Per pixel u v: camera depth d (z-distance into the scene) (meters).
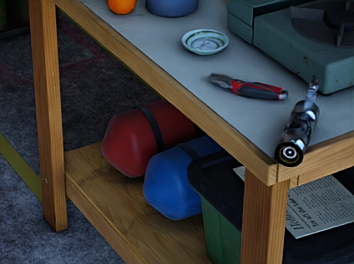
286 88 2.000
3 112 3.551
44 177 2.950
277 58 2.054
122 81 3.740
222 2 2.322
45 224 3.026
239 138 1.847
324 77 1.935
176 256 2.593
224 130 1.873
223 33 2.194
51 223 3.007
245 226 2.006
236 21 2.149
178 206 2.623
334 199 2.356
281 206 1.916
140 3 2.314
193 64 2.078
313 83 1.864
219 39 2.142
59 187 2.919
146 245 2.628
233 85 1.971
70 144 3.386
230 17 2.165
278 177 1.798
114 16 2.257
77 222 3.035
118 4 2.235
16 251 2.920
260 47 2.097
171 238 2.653
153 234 2.667
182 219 2.721
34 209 3.087
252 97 1.962
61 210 2.962
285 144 1.749
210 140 2.696
